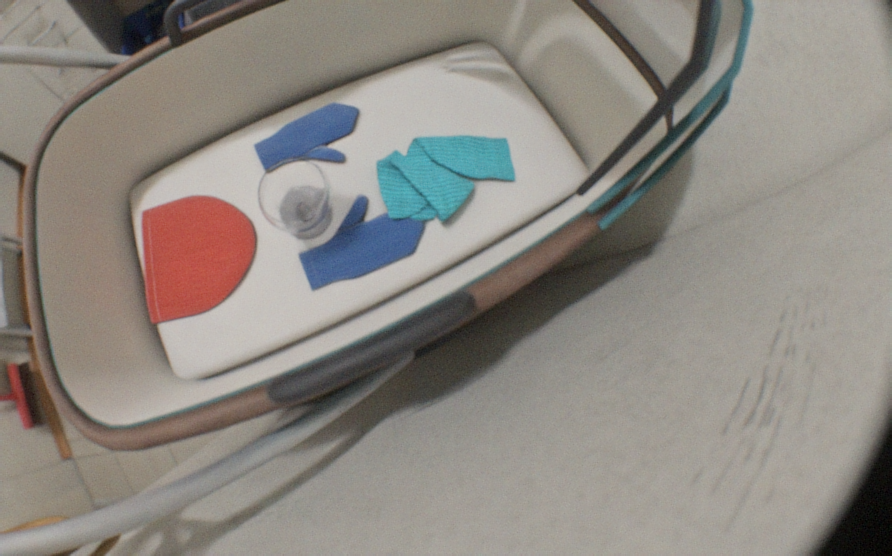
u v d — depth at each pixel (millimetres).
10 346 734
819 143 109
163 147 419
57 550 65
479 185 420
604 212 224
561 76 418
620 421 144
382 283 382
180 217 402
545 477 140
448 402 358
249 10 311
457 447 239
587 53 353
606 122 375
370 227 395
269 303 375
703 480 57
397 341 160
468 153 422
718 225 275
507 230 406
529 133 447
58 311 226
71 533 81
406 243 387
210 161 437
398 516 169
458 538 123
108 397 222
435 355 644
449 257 392
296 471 320
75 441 765
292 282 383
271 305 375
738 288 151
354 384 322
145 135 382
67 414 171
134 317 346
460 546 115
